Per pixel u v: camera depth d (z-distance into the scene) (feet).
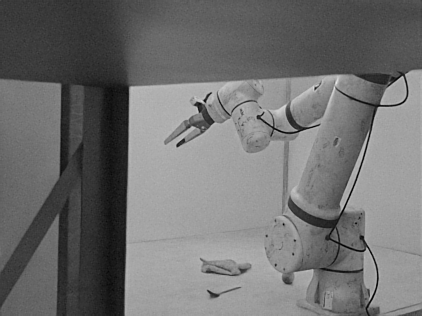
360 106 5.097
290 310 6.098
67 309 2.095
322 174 5.369
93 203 1.967
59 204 1.904
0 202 5.618
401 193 9.293
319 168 5.374
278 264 5.700
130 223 9.100
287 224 5.595
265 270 7.714
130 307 6.007
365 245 5.803
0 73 1.522
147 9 0.573
